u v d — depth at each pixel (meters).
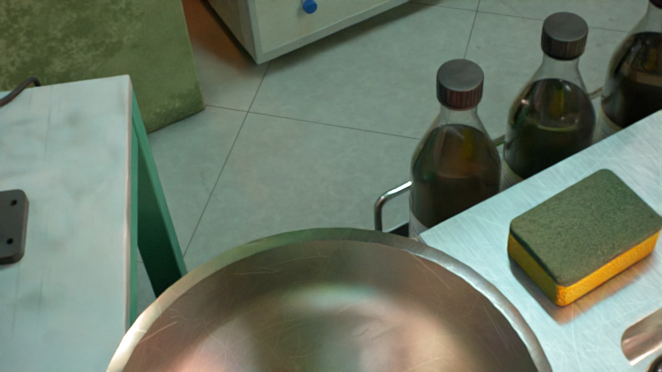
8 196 0.813
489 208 0.743
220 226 1.830
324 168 1.906
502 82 2.027
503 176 0.875
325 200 1.855
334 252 0.607
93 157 0.849
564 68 2.043
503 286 0.698
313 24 2.033
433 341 0.615
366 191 1.863
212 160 1.937
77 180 0.833
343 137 1.955
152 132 1.995
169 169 1.928
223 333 0.618
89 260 0.778
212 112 2.021
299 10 1.986
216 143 1.965
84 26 1.735
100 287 0.761
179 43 1.873
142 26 1.801
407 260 0.597
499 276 0.703
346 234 0.600
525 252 0.688
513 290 0.695
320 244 0.603
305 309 0.631
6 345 0.732
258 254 0.599
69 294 0.759
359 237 0.599
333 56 2.106
